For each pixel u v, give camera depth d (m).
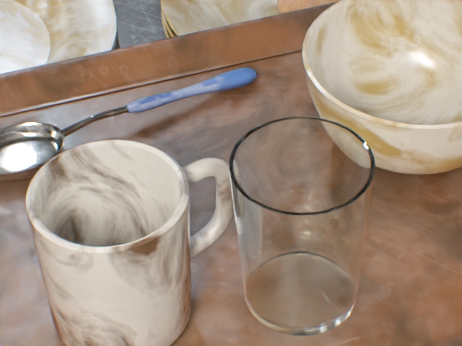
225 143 0.812
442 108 0.817
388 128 0.726
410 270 0.730
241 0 1.014
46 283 0.669
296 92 0.845
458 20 0.820
